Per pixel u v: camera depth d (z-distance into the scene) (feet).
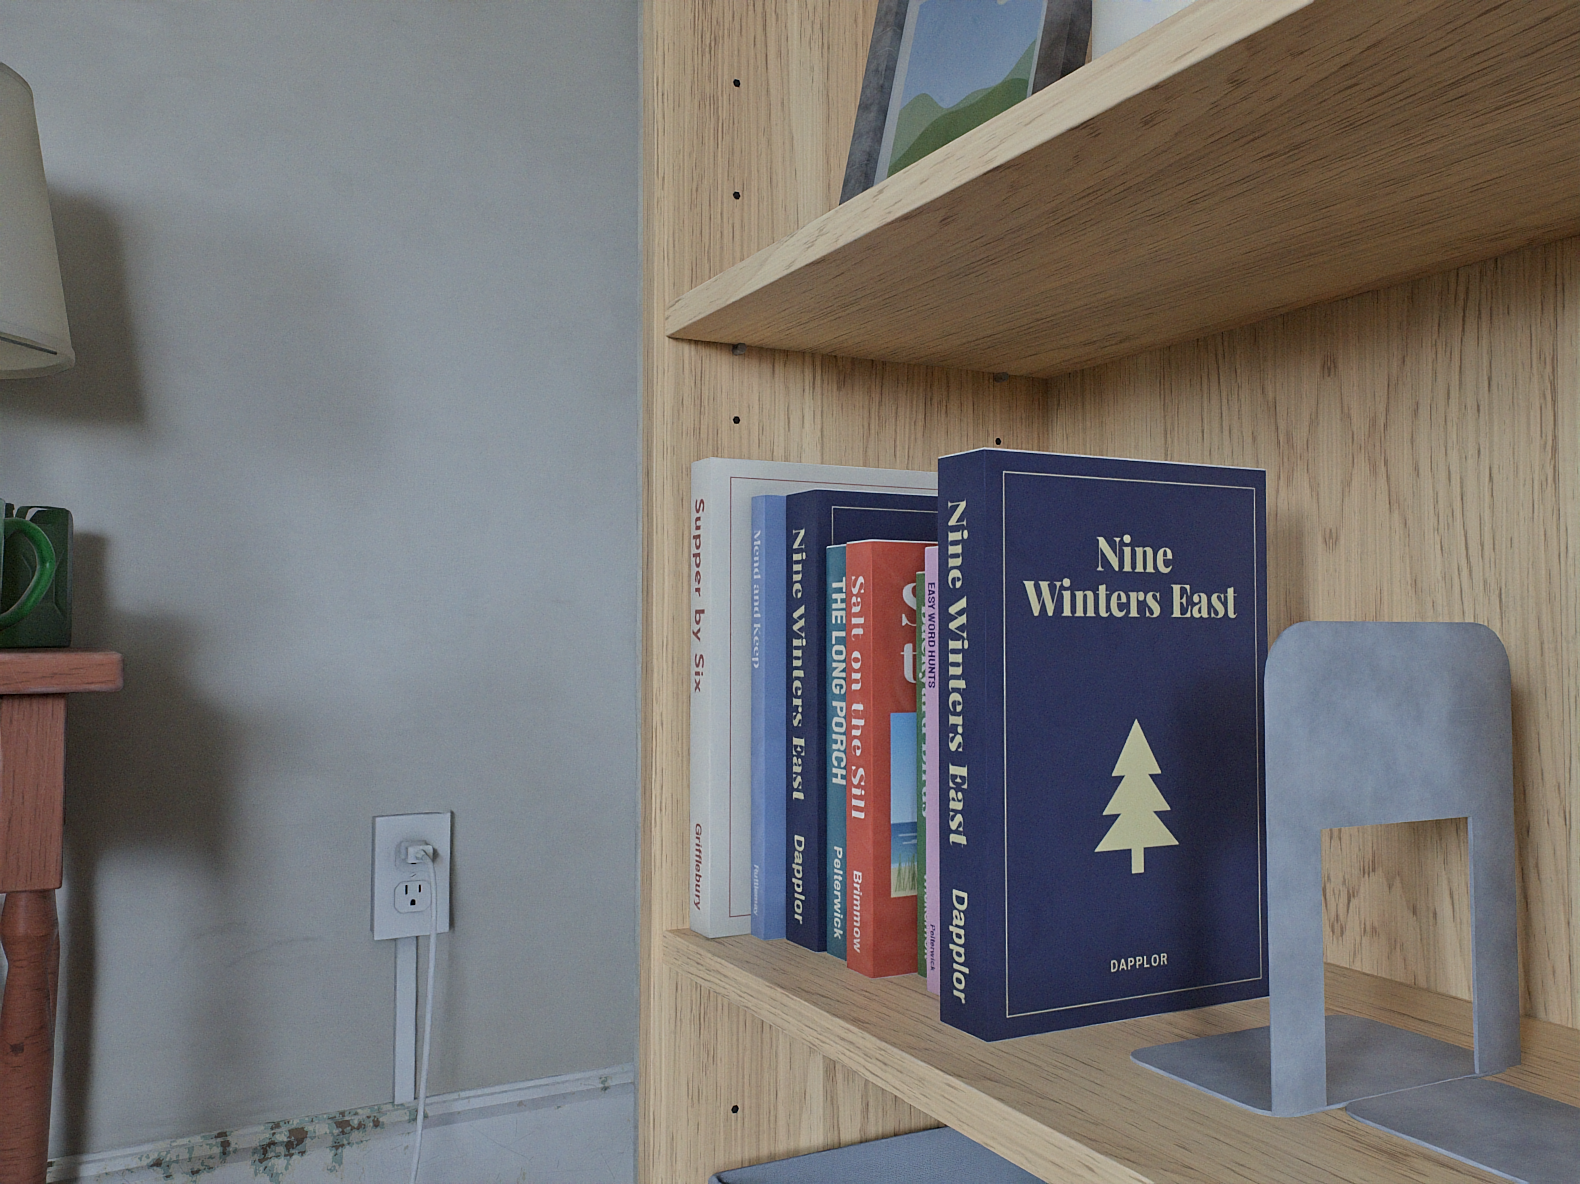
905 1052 1.704
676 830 2.426
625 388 4.745
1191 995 1.900
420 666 4.387
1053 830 1.798
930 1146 2.531
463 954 4.425
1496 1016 1.643
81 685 2.662
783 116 2.572
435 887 3.994
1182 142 1.486
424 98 4.451
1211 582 1.942
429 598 4.407
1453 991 1.998
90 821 3.942
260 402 4.187
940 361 2.661
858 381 2.632
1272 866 1.481
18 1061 2.687
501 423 4.535
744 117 2.533
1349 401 2.173
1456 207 1.719
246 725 4.141
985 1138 1.546
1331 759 1.528
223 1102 4.084
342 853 4.259
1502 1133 1.433
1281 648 1.498
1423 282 2.060
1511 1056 1.652
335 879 4.247
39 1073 2.709
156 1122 4.000
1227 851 1.940
